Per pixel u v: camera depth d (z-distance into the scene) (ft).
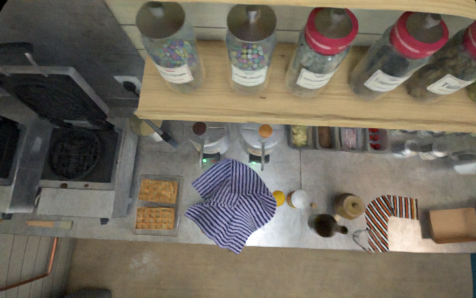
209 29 1.927
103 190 2.727
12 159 2.840
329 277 5.640
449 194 3.216
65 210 2.717
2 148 2.707
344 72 1.967
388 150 3.145
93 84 2.882
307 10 1.698
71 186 2.778
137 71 2.555
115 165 2.842
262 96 1.909
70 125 2.919
